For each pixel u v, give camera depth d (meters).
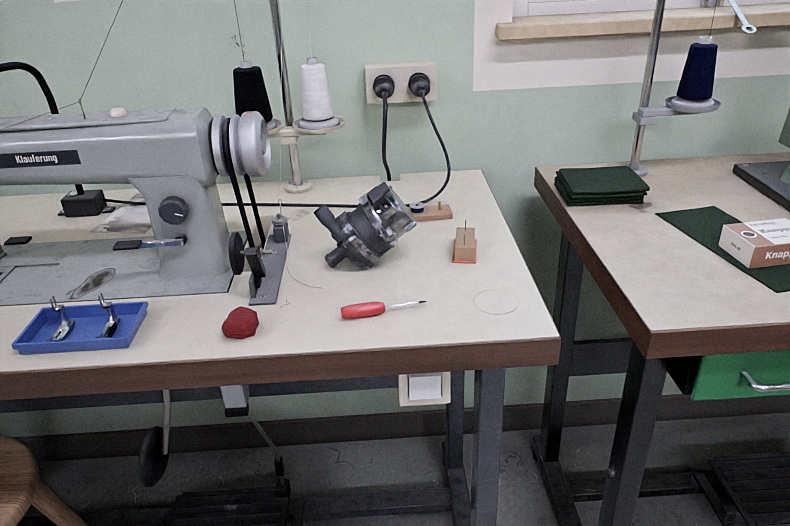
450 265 0.873
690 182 1.097
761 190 1.045
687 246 0.892
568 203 1.028
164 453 0.898
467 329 0.736
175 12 1.078
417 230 0.974
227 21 1.090
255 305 0.801
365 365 0.720
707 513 1.370
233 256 0.792
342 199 1.094
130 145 0.784
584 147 1.241
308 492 1.466
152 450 0.877
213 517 1.308
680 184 1.091
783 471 1.351
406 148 1.224
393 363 0.721
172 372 0.711
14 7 1.062
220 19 1.088
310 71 0.995
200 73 1.132
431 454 1.554
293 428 1.570
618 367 1.334
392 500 1.378
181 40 1.102
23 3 1.059
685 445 1.545
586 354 1.311
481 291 0.809
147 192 0.814
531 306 0.774
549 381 1.354
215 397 1.320
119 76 1.128
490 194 1.087
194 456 1.580
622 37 1.138
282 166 1.230
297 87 1.153
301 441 1.595
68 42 1.094
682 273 0.828
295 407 1.550
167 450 0.901
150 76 1.130
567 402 1.581
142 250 0.950
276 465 1.299
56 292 0.850
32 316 0.801
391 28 1.109
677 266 0.844
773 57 1.170
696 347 0.731
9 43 1.090
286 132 1.051
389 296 0.808
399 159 1.235
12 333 0.769
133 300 0.825
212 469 1.540
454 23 1.110
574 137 1.230
